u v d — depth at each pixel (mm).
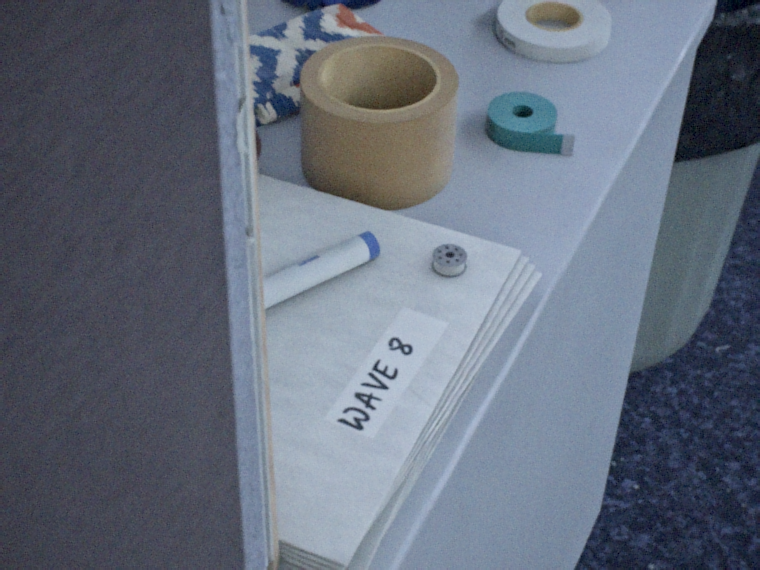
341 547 657
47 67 200
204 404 295
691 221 1647
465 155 936
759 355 1877
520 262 823
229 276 472
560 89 1000
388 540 688
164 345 267
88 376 242
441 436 740
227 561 341
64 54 203
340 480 689
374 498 681
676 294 1739
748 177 1704
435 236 836
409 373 746
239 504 336
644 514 1664
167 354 270
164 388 273
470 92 995
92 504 259
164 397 275
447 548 818
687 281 1739
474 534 886
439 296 795
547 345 921
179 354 275
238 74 442
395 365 750
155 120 235
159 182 243
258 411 553
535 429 981
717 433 1766
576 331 1017
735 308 1948
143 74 226
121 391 256
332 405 728
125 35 217
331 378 743
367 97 932
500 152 940
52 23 198
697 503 1678
